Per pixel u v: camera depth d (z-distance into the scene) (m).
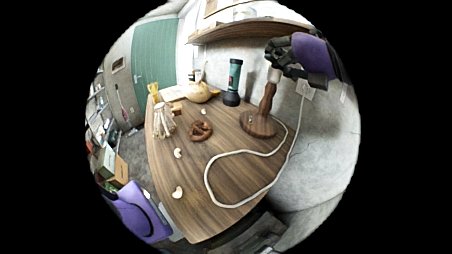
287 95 0.276
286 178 0.391
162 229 0.100
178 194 0.114
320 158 0.205
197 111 0.331
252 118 0.270
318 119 0.195
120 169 0.521
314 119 0.211
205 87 0.337
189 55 5.575
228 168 0.176
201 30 0.266
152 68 0.916
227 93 0.360
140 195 0.173
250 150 0.215
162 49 0.810
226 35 0.272
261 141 0.239
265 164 0.185
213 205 0.117
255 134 0.240
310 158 0.252
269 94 0.210
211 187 0.143
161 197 0.108
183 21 0.598
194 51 0.610
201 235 0.066
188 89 0.308
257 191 0.138
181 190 0.123
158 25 0.381
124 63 0.519
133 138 1.161
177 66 1.234
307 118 0.236
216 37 0.311
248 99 0.442
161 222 0.129
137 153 0.967
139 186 0.212
